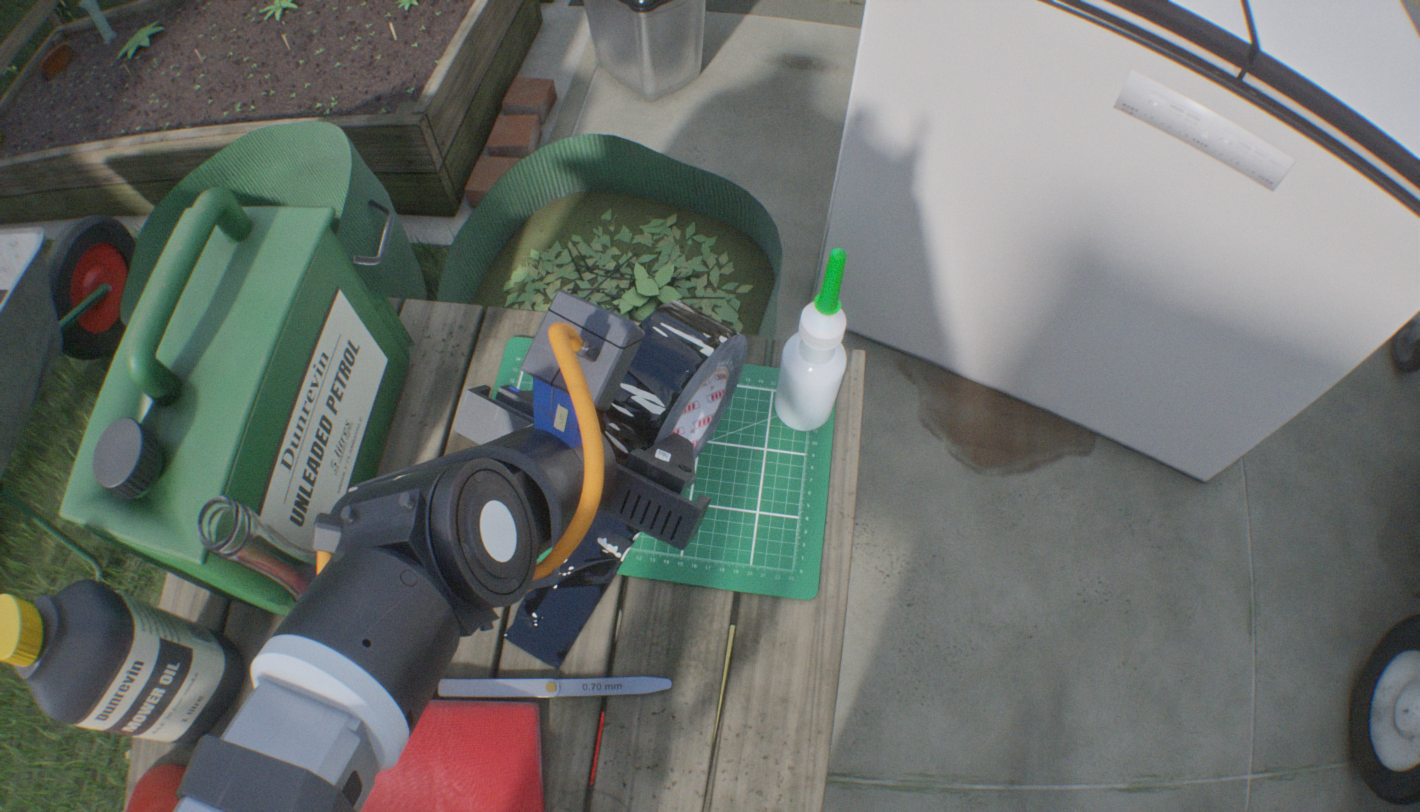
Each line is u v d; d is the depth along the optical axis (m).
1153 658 1.236
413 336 0.639
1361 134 0.604
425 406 0.612
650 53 1.632
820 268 1.372
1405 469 1.371
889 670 1.252
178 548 0.366
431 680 0.242
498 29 1.650
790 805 0.488
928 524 1.355
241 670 0.512
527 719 0.502
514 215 1.184
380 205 1.173
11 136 1.608
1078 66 0.778
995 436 1.422
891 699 1.231
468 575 0.267
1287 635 1.232
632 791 0.493
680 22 1.607
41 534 1.333
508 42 1.733
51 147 1.545
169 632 0.427
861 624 1.285
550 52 1.885
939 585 1.310
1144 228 0.938
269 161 1.259
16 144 1.584
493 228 1.153
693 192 1.182
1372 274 0.747
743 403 0.607
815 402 0.550
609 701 0.519
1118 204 0.929
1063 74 0.799
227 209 0.426
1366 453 1.393
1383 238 0.692
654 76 1.706
